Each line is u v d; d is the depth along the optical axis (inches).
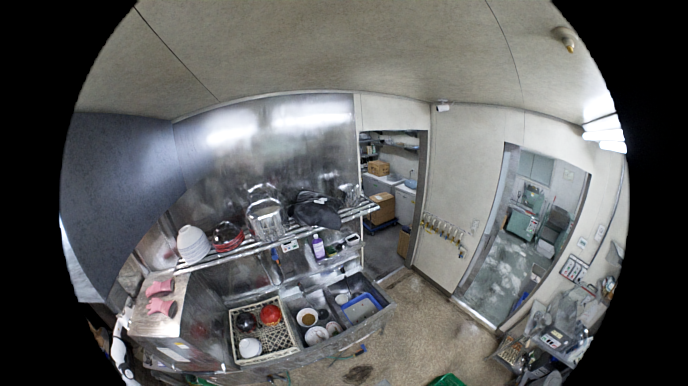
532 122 22.37
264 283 45.00
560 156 16.25
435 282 76.06
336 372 42.38
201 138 25.15
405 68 20.77
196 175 26.96
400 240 101.58
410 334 55.10
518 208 86.82
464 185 52.78
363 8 6.79
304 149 38.47
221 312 33.36
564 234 42.98
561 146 15.07
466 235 55.87
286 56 14.41
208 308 27.94
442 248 69.02
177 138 21.71
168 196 18.34
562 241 44.07
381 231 132.46
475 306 57.17
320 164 41.93
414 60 16.93
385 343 53.39
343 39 12.14
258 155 33.45
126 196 7.38
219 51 8.28
